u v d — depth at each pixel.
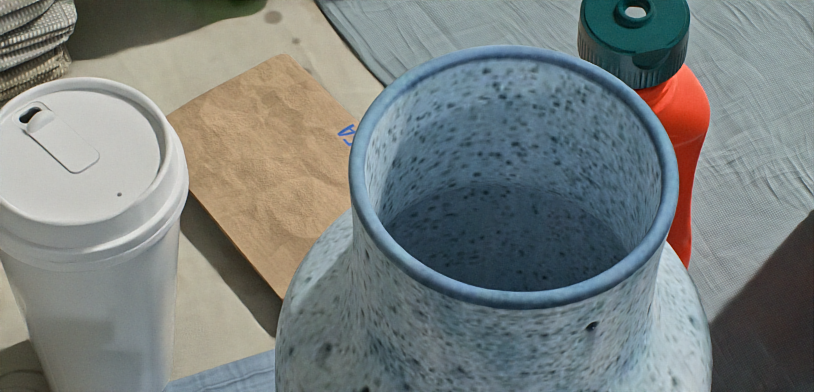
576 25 1.155
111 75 1.127
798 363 1.027
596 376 0.816
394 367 0.823
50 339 0.947
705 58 1.141
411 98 0.824
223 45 1.141
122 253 0.888
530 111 0.850
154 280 0.925
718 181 1.093
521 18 1.157
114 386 0.974
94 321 0.926
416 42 1.144
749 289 1.052
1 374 1.013
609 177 0.851
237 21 1.152
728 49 1.146
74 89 0.925
